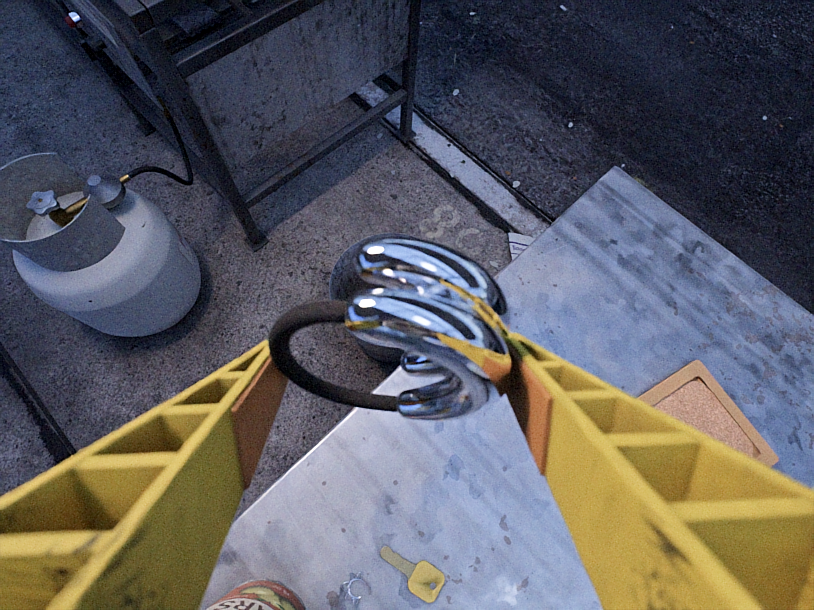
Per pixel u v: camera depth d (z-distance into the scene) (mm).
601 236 446
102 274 875
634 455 65
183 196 1336
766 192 1473
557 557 337
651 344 406
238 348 1174
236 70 847
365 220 1342
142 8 654
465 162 1446
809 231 1424
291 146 1429
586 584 331
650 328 412
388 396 120
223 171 990
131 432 70
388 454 357
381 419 367
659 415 72
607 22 1742
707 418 380
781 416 388
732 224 1417
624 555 57
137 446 71
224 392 92
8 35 1534
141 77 877
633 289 426
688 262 441
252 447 86
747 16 1806
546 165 1461
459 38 1659
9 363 1130
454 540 337
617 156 1493
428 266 82
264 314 1213
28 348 1142
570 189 1430
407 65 1212
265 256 1278
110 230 859
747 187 1476
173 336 1175
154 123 1196
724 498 62
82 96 1454
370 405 118
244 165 1391
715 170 1495
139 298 948
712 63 1690
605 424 81
